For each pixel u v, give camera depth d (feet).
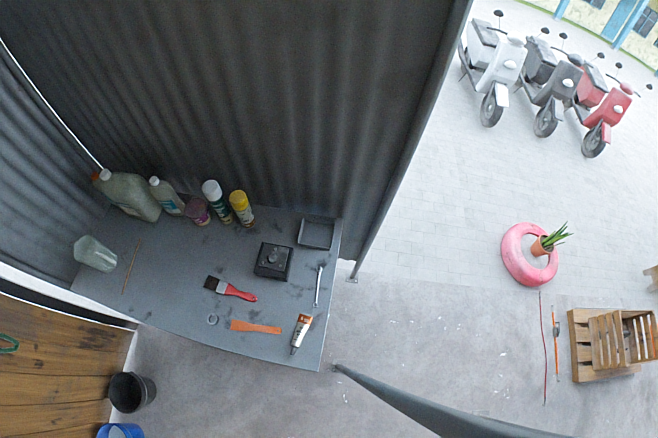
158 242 3.483
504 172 7.742
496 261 6.166
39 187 2.796
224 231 3.578
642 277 5.473
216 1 1.514
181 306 3.033
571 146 8.653
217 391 4.721
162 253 3.398
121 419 4.182
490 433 0.500
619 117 6.602
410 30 1.495
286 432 4.329
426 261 6.241
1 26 1.498
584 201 7.154
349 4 1.434
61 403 2.908
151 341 5.185
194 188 3.977
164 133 2.930
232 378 4.881
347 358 5.121
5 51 1.722
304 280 3.232
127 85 2.302
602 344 4.098
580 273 5.808
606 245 6.216
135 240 3.494
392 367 4.986
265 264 3.158
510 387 4.504
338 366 4.584
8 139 2.173
